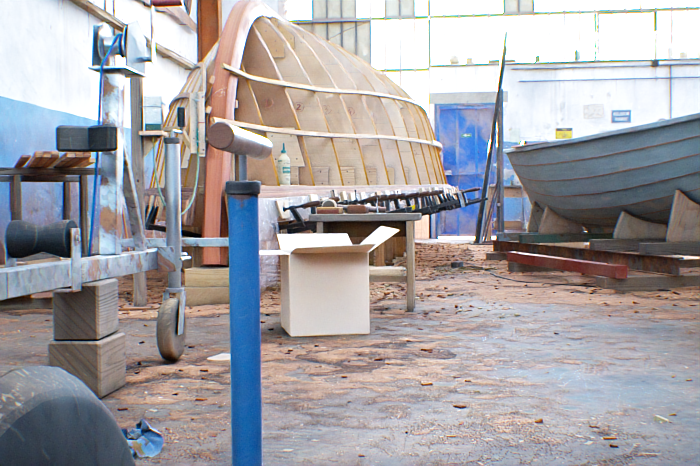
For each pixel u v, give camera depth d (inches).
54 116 374.40
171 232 120.32
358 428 82.28
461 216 589.34
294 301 142.38
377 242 146.80
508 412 88.02
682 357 118.73
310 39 276.44
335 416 87.16
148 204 237.47
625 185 238.00
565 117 580.10
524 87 582.11
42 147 363.05
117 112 107.03
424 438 78.43
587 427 81.67
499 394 96.55
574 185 263.33
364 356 122.48
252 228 43.26
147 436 76.01
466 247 452.27
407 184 292.70
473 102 585.43
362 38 603.70
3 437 17.74
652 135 217.93
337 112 260.13
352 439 78.37
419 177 308.92
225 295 186.11
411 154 308.84
